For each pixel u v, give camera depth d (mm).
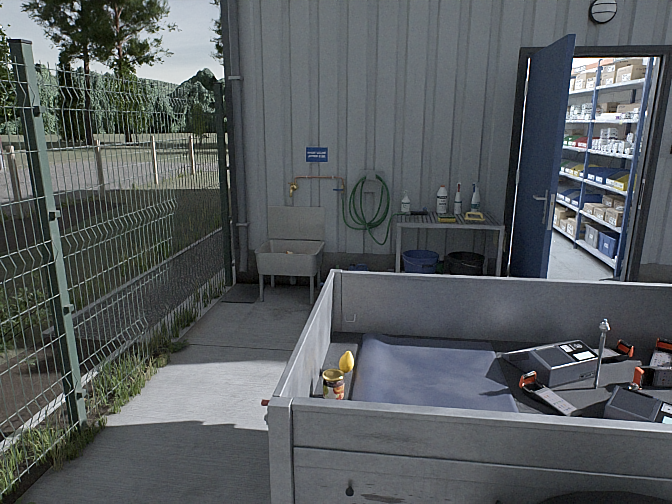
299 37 4109
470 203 4283
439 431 1264
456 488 1301
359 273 2385
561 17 3846
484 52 3960
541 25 3859
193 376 3016
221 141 4309
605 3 3678
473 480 1279
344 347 2309
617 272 4913
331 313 2386
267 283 4721
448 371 2080
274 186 4466
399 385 1967
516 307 2337
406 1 3956
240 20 4134
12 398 2790
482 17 3897
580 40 3851
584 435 1215
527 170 3824
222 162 4357
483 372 2072
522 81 3969
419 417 1243
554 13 3826
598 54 3857
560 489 1254
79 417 2444
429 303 2387
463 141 4157
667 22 3750
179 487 2102
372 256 4519
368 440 1297
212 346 3419
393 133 4215
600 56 3903
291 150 4380
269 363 3182
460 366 2122
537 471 1249
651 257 4228
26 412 2657
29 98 2043
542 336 2358
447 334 2416
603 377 2045
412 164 4260
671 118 3912
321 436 1313
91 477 2159
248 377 3007
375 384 1946
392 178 4319
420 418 1243
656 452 1203
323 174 4381
